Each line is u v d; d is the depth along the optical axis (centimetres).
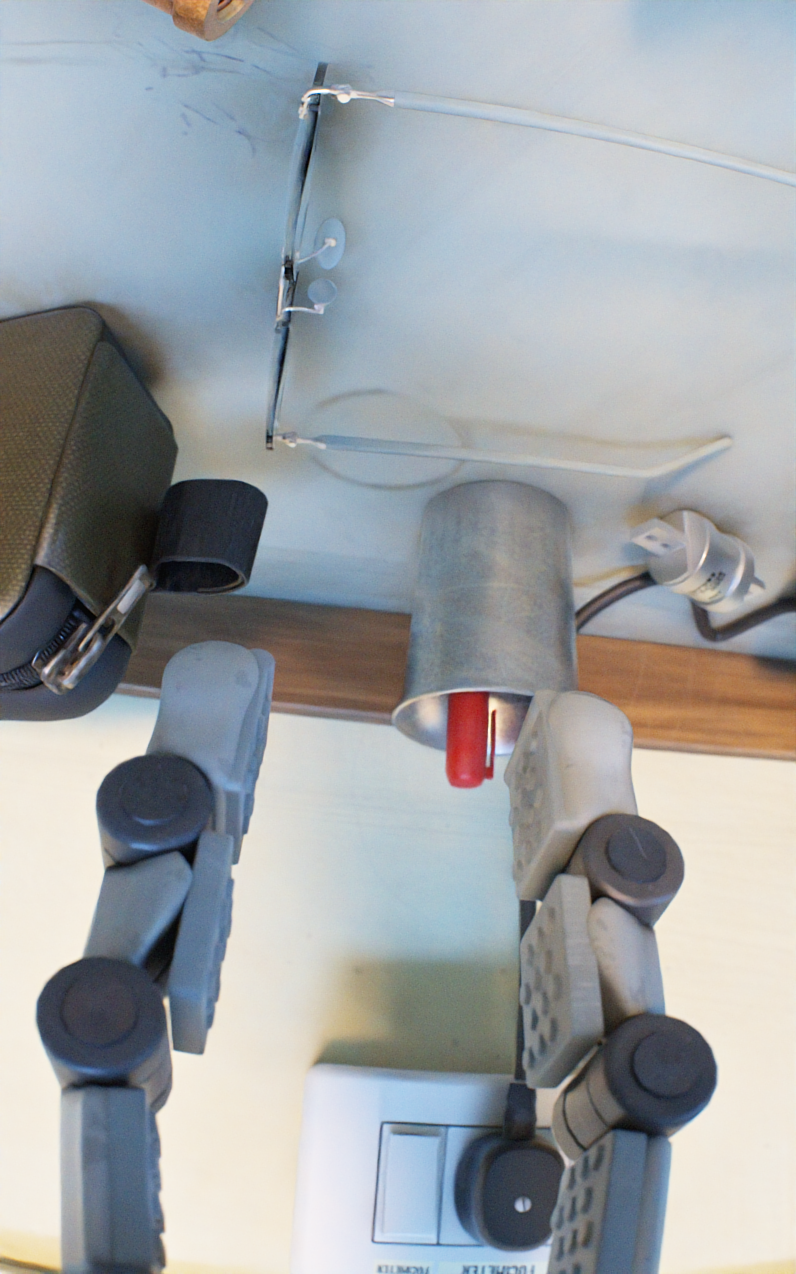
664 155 20.7
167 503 26.7
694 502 34.2
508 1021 38.6
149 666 41.9
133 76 19.5
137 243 24.7
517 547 32.9
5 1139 34.2
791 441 30.2
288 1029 37.6
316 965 38.8
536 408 30.3
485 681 30.4
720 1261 34.6
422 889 40.6
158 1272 7.4
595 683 43.7
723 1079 38.1
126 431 26.0
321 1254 30.1
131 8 17.7
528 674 30.9
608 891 10.4
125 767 10.6
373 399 30.5
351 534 38.3
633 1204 7.9
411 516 36.8
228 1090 36.3
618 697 43.5
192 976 9.1
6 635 22.1
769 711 44.0
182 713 11.4
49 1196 33.4
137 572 24.4
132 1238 7.1
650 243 23.4
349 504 36.3
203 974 9.1
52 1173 33.9
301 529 38.2
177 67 19.3
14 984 37.0
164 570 27.9
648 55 18.1
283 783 41.8
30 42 18.4
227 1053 36.9
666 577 34.1
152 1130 8.2
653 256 23.8
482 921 40.2
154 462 27.7
